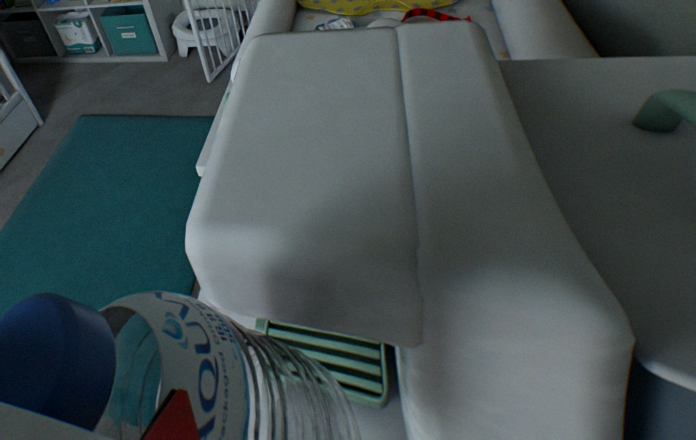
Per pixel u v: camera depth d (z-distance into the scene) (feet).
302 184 0.793
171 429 0.348
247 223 0.758
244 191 0.811
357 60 1.031
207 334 0.480
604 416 0.663
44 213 6.076
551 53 1.838
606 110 0.903
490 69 0.911
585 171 0.811
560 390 0.656
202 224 0.785
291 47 1.137
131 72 8.459
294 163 0.834
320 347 1.390
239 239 0.746
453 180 0.726
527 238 0.631
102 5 8.149
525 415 0.719
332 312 0.735
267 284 0.744
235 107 1.010
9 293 5.207
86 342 0.377
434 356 0.722
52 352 0.364
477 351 0.673
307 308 0.751
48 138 7.451
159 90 7.752
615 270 0.695
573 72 0.994
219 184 0.838
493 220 0.659
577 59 1.022
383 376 1.259
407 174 0.761
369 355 1.303
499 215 0.663
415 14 2.495
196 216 0.804
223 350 0.478
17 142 7.283
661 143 0.837
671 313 0.662
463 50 0.968
